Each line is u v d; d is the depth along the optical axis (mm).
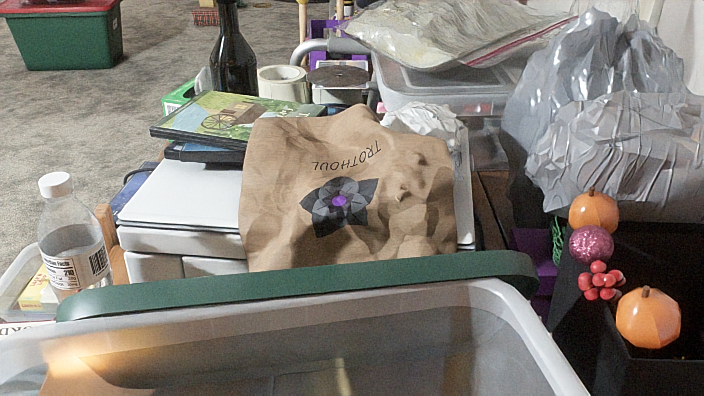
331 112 874
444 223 663
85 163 2669
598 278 507
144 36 4180
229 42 984
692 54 1010
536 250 724
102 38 3539
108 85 3431
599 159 600
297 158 741
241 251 707
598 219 584
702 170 584
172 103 1141
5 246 2162
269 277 487
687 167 586
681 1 1039
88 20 3474
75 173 2596
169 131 796
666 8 1067
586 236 553
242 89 1010
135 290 475
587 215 589
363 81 1177
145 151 2760
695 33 998
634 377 485
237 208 717
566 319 634
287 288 484
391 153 679
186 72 3598
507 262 509
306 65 2160
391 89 994
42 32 3500
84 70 3636
